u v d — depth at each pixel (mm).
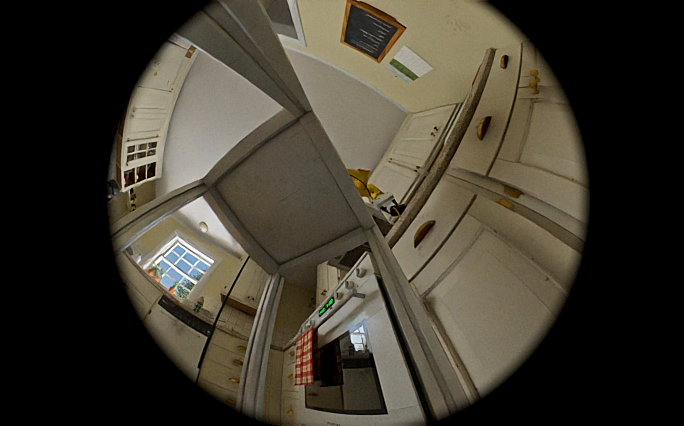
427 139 1109
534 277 112
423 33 486
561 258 74
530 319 78
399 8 377
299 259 454
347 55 1087
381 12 446
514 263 161
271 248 450
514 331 91
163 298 523
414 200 507
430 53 617
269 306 324
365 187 998
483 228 257
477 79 368
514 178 212
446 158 450
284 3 870
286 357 774
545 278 92
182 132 1301
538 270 111
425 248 384
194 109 1240
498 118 278
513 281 145
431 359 108
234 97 1333
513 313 113
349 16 560
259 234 427
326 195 411
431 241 376
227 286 1360
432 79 858
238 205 387
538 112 152
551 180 124
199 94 1181
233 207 387
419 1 279
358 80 1480
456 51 476
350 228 456
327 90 1494
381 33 637
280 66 96
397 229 523
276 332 1434
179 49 440
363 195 1018
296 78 134
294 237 445
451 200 372
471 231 279
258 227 419
